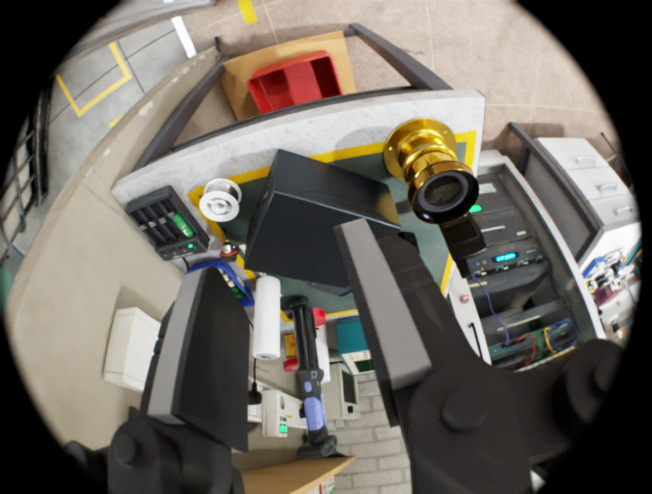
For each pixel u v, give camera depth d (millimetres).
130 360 296
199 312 50
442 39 828
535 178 1083
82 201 303
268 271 402
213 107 798
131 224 414
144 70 842
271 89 872
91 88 820
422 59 916
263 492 296
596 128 1013
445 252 540
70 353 240
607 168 768
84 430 213
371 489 912
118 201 378
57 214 277
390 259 52
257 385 662
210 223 439
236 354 59
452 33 797
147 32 705
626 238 636
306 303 616
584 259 745
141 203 363
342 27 817
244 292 562
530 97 978
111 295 344
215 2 654
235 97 884
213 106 799
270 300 533
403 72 428
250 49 869
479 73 932
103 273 335
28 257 243
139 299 407
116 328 322
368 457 1012
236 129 374
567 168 828
